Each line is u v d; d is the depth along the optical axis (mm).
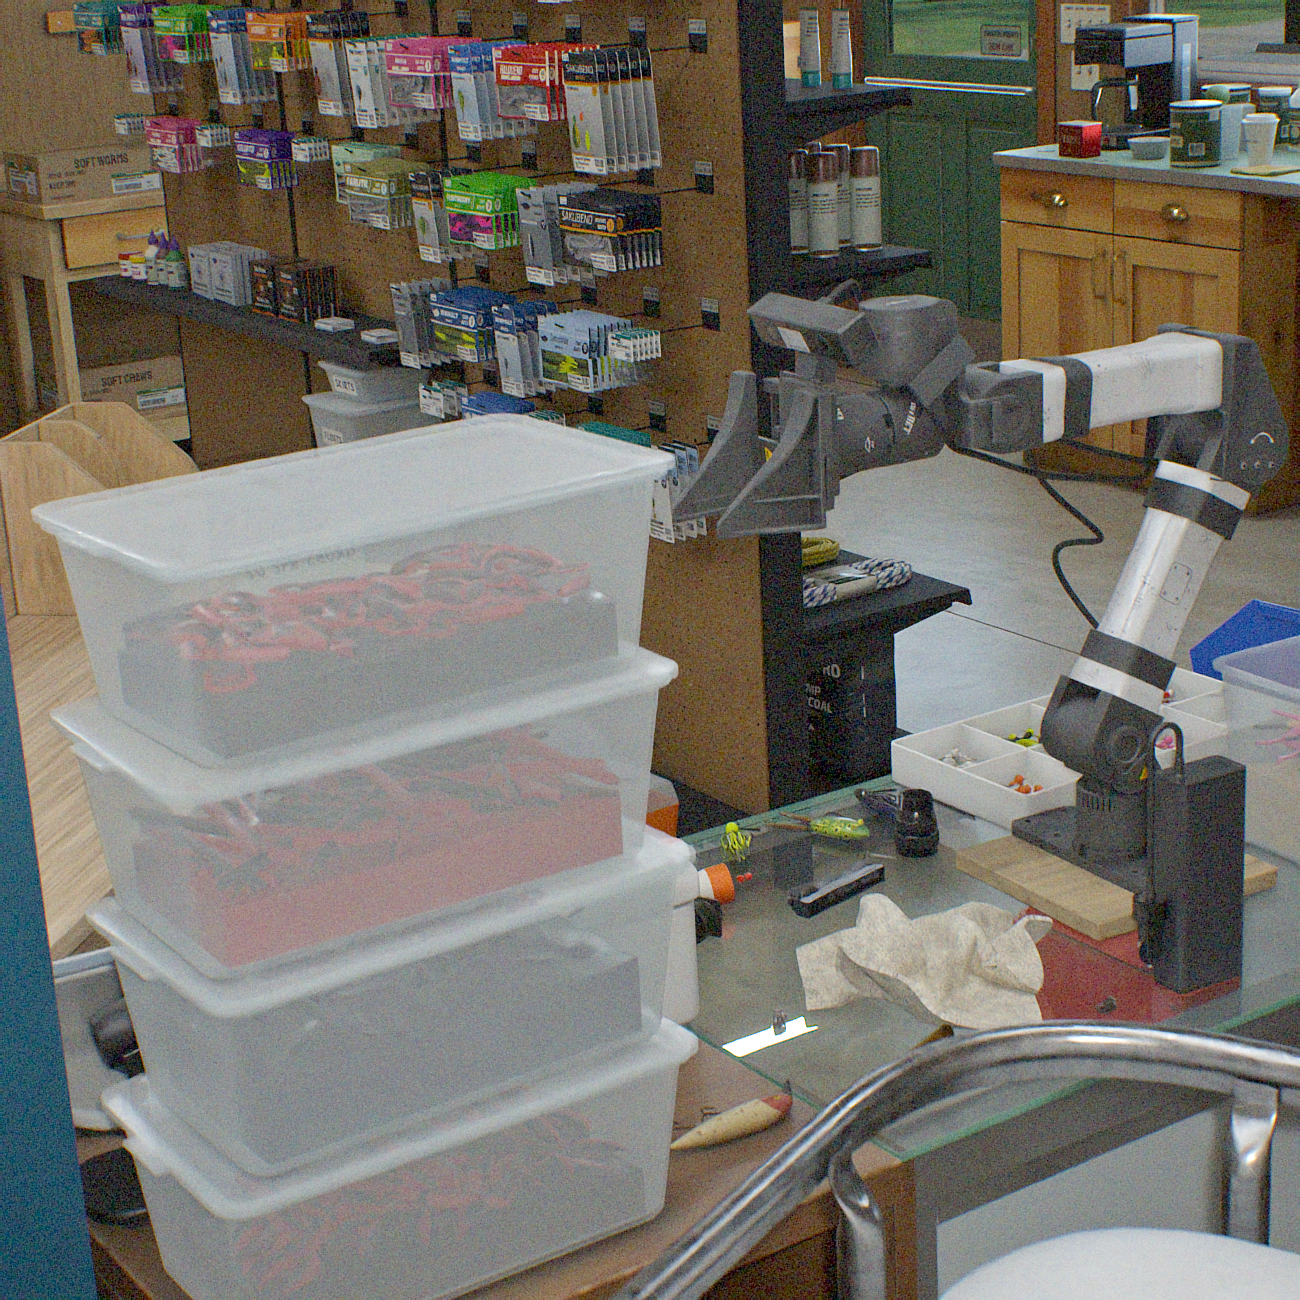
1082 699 2061
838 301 4268
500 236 4349
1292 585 6055
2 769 1447
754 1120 1719
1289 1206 1964
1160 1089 1833
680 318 4334
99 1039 1640
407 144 4986
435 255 4548
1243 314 6484
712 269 4225
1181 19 6984
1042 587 6149
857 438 1843
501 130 4353
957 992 1900
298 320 5257
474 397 4758
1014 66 7926
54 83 7659
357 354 4939
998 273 8199
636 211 4035
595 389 4294
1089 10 7489
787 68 8561
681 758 4633
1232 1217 1237
